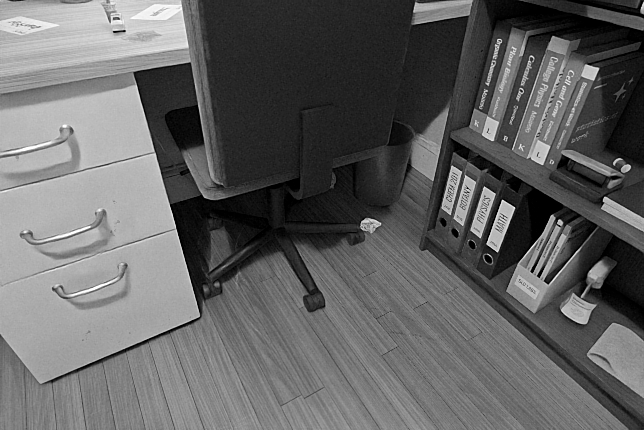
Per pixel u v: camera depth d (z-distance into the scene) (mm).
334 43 738
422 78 1600
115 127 747
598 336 1033
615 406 954
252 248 1252
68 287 876
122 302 971
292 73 737
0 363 1054
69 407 969
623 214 822
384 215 1535
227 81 690
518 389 1015
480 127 1098
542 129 957
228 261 1215
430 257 1366
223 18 623
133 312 1005
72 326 936
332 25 714
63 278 859
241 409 970
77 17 854
